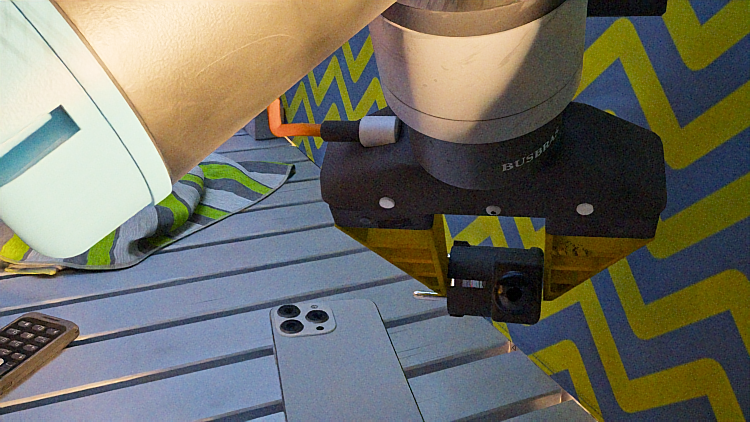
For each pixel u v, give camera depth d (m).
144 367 0.428
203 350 0.446
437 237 0.305
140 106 0.105
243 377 0.423
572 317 0.406
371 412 0.386
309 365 0.423
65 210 0.105
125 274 0.530
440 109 0.206
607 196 0.247
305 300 0.516
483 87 0.195
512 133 0.211
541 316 0.433
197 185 0.643
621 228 0.268
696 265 0.321
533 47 0.188
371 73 0.602
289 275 0.537
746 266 0.297
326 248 0.579
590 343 0.395
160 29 0.103
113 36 0.099
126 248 0.541
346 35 0.136
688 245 0.324
